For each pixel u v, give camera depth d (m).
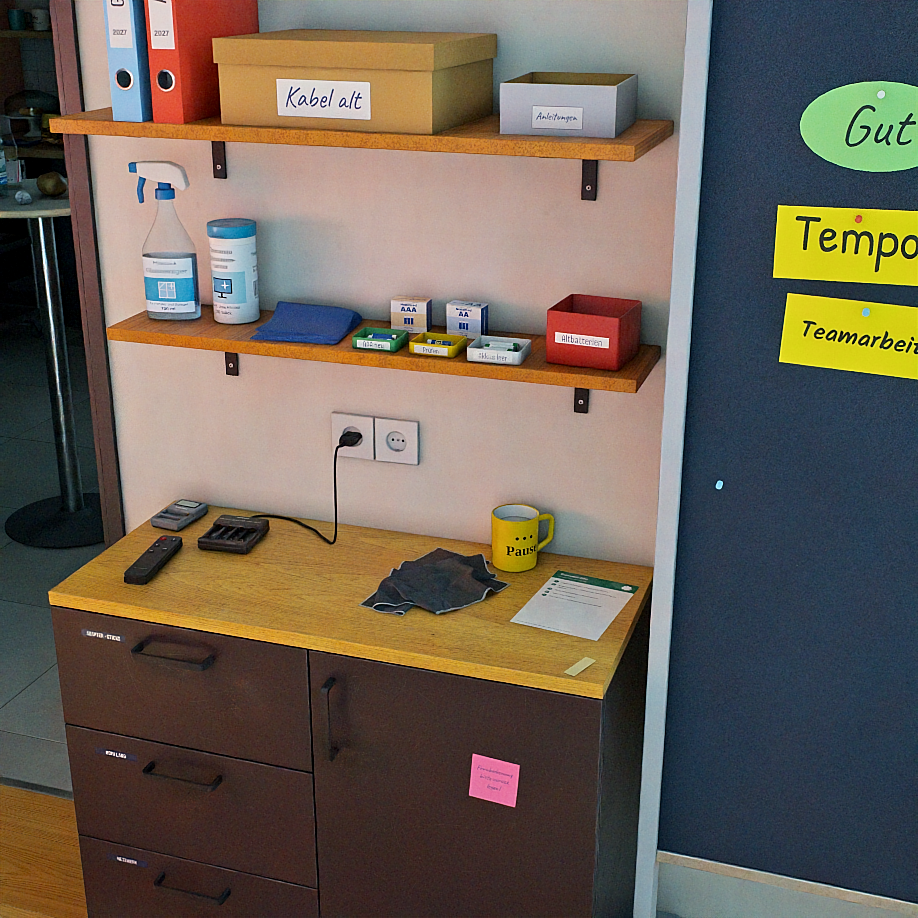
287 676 2.140
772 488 1.872
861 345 1.765
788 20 1.659
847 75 1.658
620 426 2.263
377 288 2.319
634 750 2.327
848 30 1.641
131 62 1.998
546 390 2.284
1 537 4.384
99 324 2.514
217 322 2.320
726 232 1.772
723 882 2.509
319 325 2.254
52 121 2.069
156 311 2.325
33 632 3.777
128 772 2.323
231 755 2.234
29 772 3.137
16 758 3.191
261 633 2.127
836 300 1.755
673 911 2.568
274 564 2.339
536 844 2.096
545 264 2.208
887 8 1.618
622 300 2.134
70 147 2.404
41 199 4.013
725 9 1.678
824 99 1.676
